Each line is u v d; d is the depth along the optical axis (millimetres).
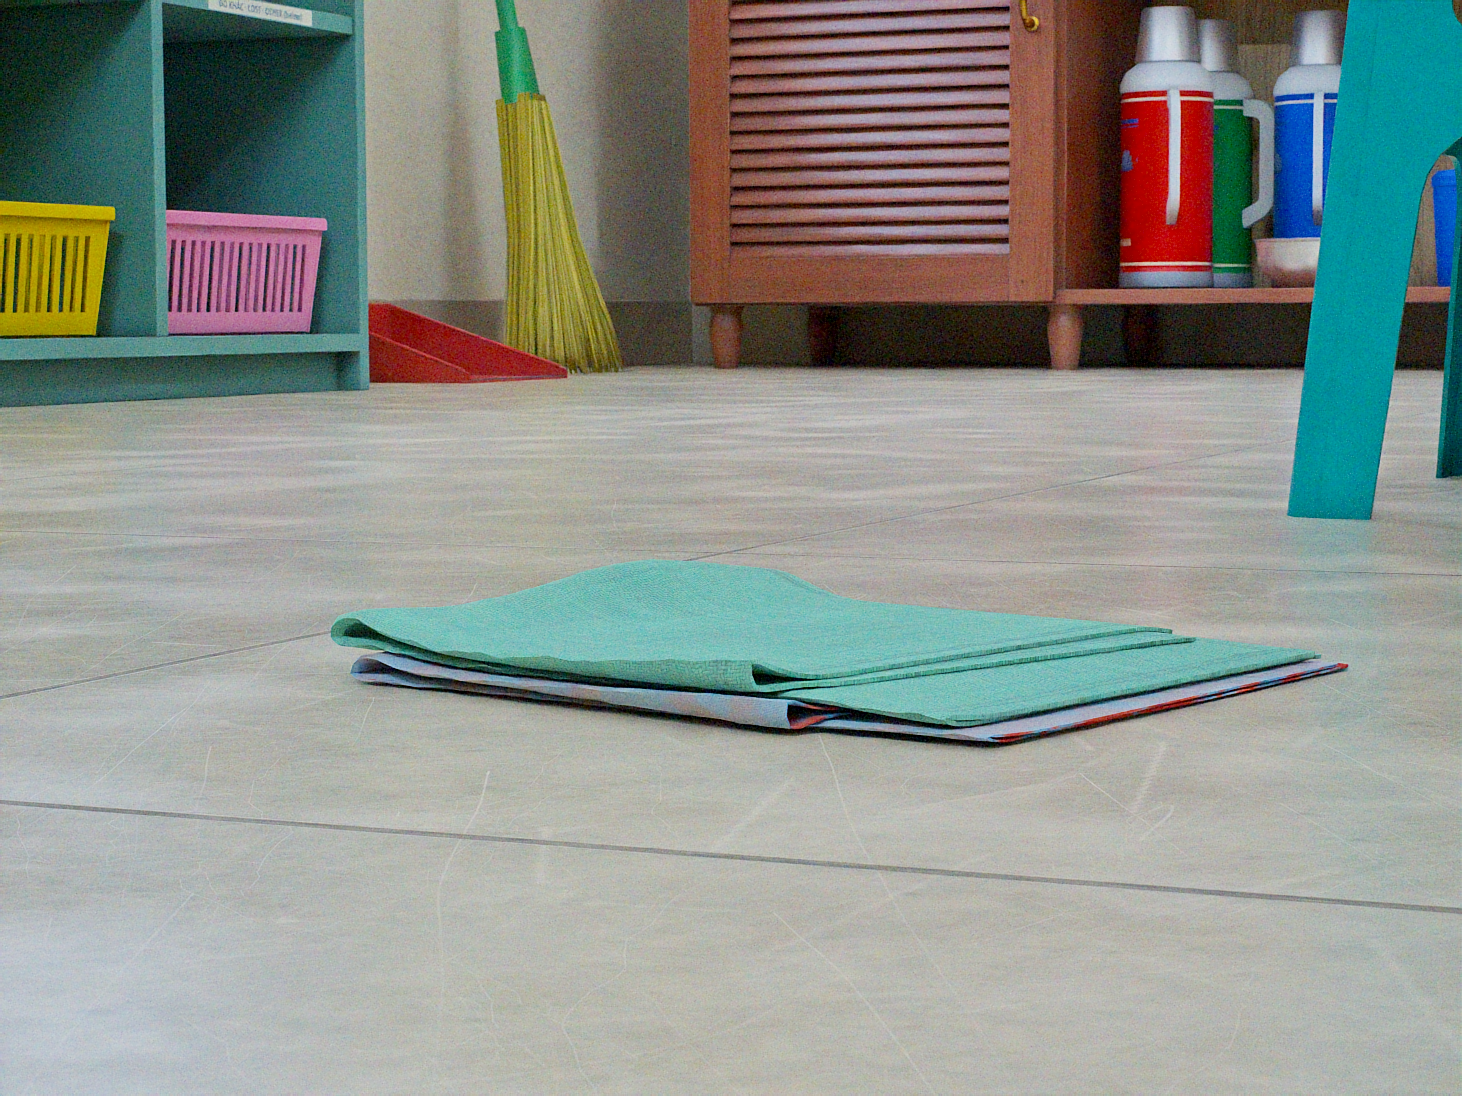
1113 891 401
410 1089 300
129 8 2691
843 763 516
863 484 1353
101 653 689
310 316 3017
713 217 4102
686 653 609
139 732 559
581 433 1942
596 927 379
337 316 3059
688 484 1359
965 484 1350
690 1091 299
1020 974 351
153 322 2707
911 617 679
